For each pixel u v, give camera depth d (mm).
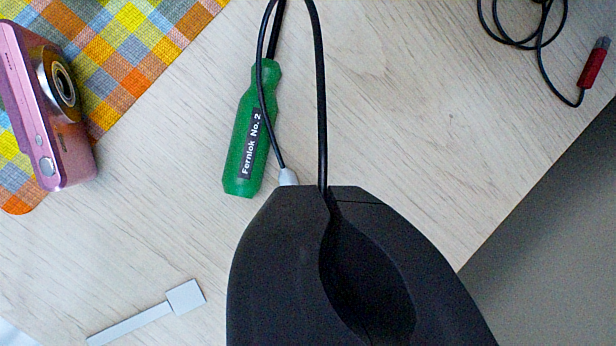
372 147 323
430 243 122
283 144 311
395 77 320
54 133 231
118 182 293
